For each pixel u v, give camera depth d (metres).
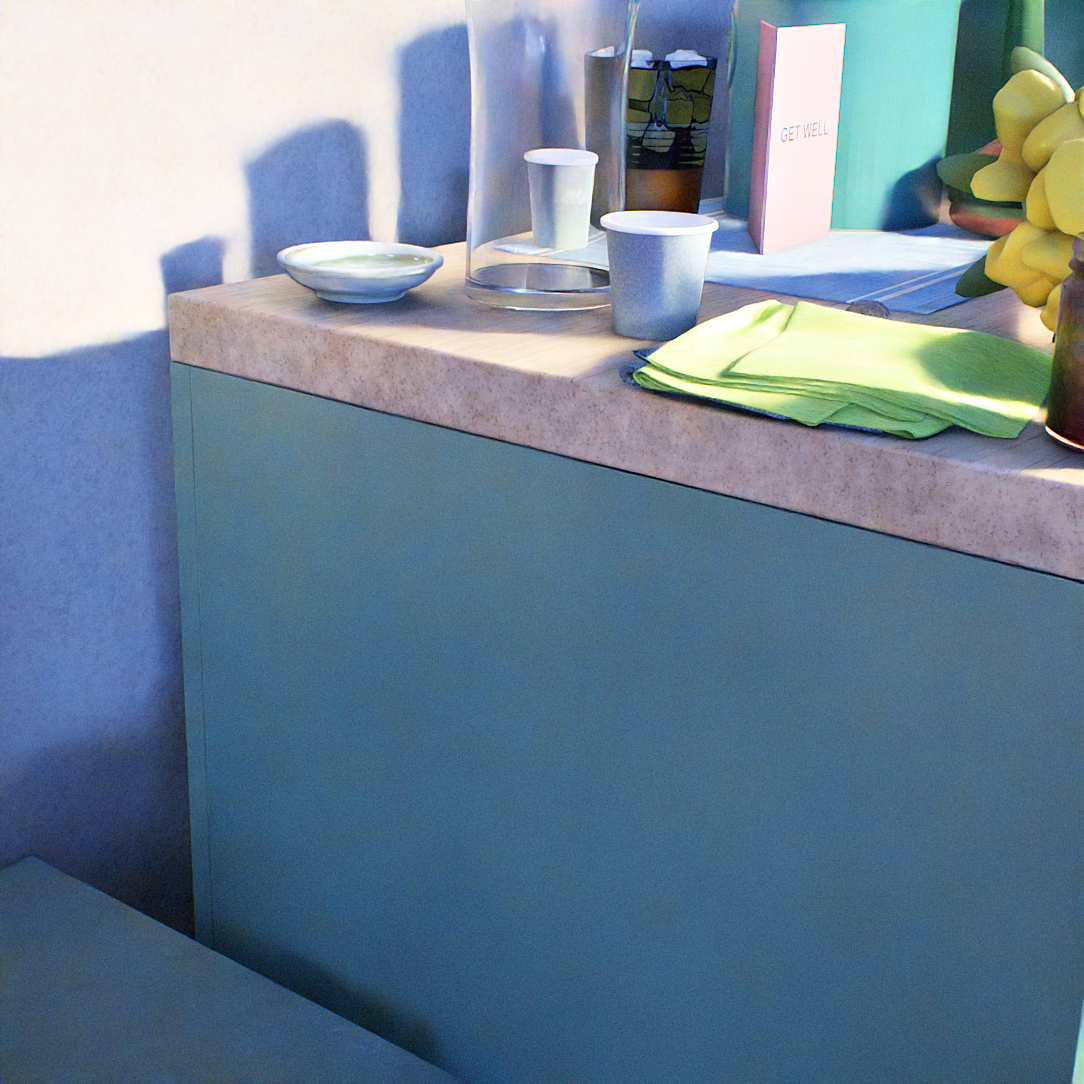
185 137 1.290
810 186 1.226
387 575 0.963
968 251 1.222
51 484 1.264
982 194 0.923
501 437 0.887
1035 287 0.935
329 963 1.077
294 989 1.105
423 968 1.024
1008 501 0.725
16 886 1.124
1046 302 0.940
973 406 0.791
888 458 0.754
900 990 0.818
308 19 1.360
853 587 0.781
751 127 1.301
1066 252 0.901
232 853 1.111
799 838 0.833
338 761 1.026
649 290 0.924
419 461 0.927
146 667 1.376
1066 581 0.717
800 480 0.784
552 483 0.874
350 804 1.028
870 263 1.167
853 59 1.248
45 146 1.197
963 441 0.762
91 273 1.251
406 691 0.976
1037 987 0.772
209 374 1.013
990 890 0.775
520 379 0.870
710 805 0.861
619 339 0.935
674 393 0.827
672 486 0.829
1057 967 0.763
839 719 0.802
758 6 1.273
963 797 0.772
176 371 1.031
